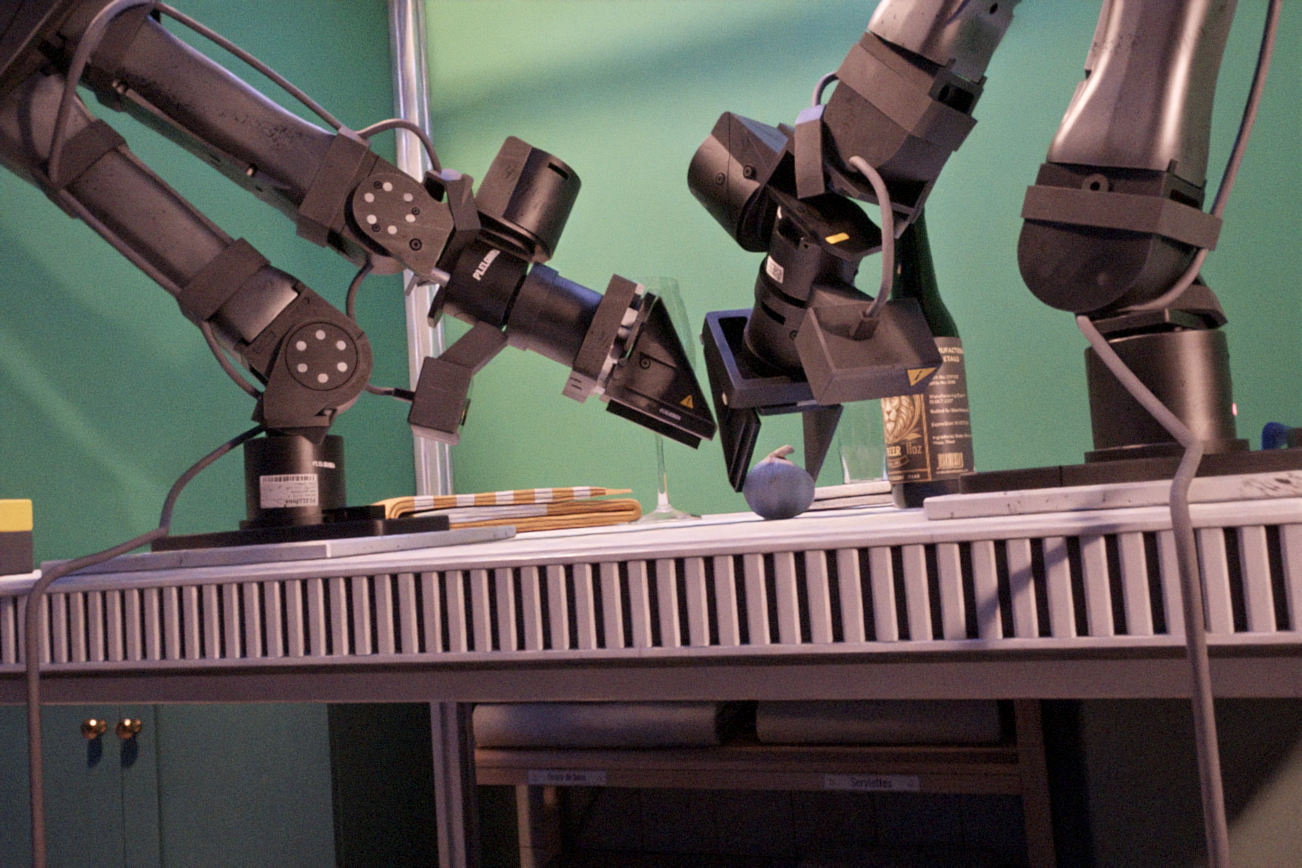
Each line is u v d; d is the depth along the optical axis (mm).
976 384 1273
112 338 1030
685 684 464
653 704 1656
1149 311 498
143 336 1066
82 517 980
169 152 1122
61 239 986
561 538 625
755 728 1747
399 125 673
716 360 680
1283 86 1169
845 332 564
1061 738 1777
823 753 1543
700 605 421
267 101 661
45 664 544
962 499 427
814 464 736
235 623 503
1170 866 1250
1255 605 352
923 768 1448
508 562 451
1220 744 1237
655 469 1416
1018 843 1794
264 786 1624
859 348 560
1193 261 501
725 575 418
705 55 1412
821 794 1909
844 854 1760
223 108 648
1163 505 413
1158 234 474
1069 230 496
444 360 680
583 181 1469
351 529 602
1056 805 1776
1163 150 467
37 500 938
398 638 474
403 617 470
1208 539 358
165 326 1095
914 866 1680
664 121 1429
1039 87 1260
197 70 645
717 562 419
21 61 607
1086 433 1228
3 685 610
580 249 1467
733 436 729
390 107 1531
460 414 678
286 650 495
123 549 549
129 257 616
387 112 1523
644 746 1657
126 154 634
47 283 968
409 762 1768
